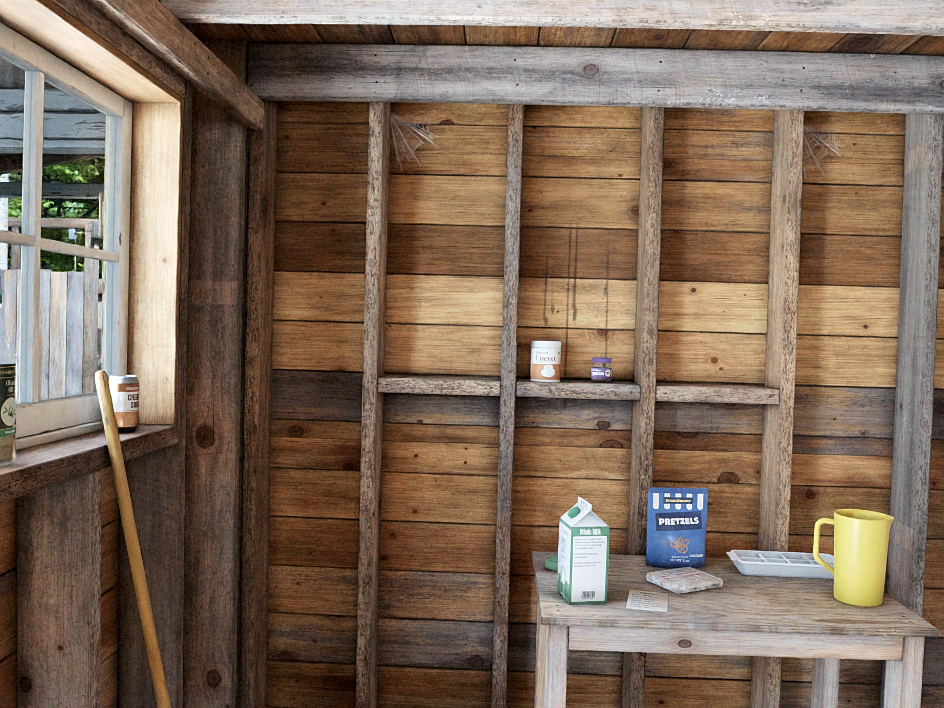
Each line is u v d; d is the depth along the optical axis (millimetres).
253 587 2425
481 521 2543
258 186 2391
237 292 2339
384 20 1738
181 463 1953
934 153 2309
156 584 1947
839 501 2496
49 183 4358
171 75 1824
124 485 1575
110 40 1536
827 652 1833
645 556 2355
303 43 2333
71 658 1527
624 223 2499
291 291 2546
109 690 1921
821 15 1685
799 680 2515
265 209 2430
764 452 2471
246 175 2392
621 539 2526
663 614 1863
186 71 1829
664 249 2497
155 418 1914
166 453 1937
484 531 2542
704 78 2286
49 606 1526
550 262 2512
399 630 2562
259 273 2399
